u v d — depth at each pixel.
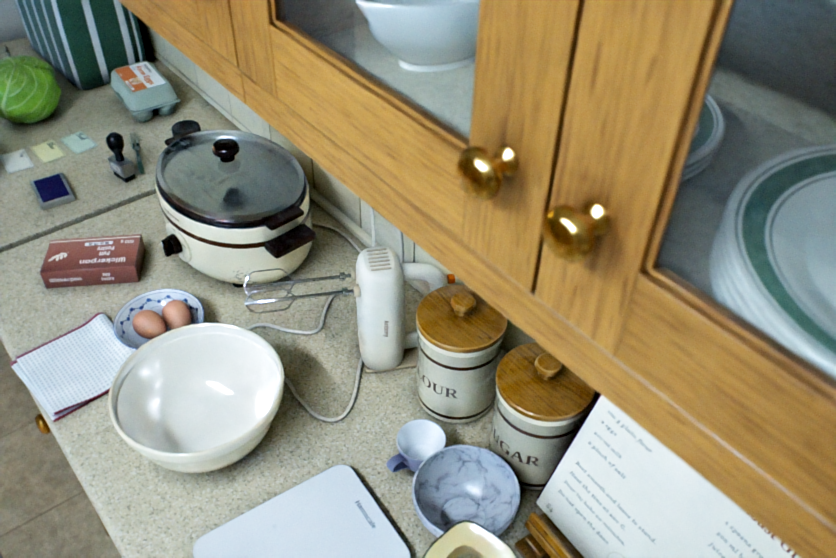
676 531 0.833
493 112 0.474
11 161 1.549
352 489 0.996
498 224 0.519
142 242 1.342
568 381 0.940
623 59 0.380
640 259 0.428
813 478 0.396
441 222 0.575
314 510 0.973
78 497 2.020
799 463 0.399
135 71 1.690
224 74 0.786
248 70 0.731
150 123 1.667
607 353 0.490
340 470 1.017
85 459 1.042
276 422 1.093
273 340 1.209
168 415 1.077
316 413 1.101
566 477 0.935
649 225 0.412
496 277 0.551
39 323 1.225
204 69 0.823
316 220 1.432
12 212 1.431
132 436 0.985
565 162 0.443
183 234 1.247
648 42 0.364
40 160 1.554
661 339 0.442
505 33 0.437
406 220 0.618
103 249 1.304
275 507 0.975
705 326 0.411
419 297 1.286
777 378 0.387
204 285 1.297
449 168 0.537
